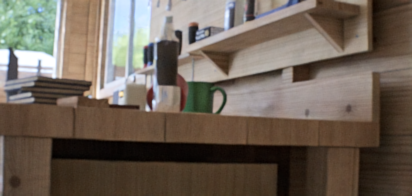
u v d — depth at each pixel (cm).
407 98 96.8
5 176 73.1
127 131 78.0
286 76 127.8
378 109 96.4
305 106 115.6
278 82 139.9
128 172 88.4
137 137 78.6
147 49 213.7
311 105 113.5
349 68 113.3
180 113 81.4
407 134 96.2
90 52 335.4
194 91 128.9
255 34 125.2
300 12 102.0
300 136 89.4
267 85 145.1
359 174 108.2
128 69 273.8
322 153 96.0
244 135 85.4
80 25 338.0
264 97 132.0
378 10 105.4
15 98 117.7
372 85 96.1
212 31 145.6
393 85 100.5
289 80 126.5
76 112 75.3
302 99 116.8
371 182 104.5
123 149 119.8
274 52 130.0
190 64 179.5
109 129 77.0
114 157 117.1
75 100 97.0
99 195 86.2
